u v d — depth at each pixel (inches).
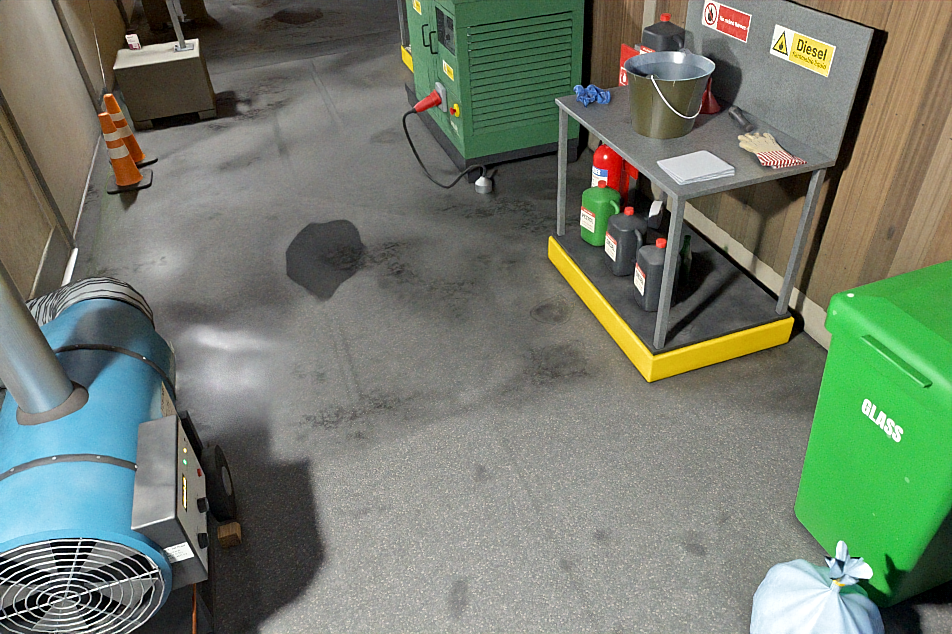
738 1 102.86
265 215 157.16
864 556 74.82
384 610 79.87
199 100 203.92
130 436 66.17
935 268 68.33
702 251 124.77
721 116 106.44
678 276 108.54
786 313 109.41
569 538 86.05
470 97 151.60
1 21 143.50
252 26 288.71
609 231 117.52
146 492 61.48
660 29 110.18
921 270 68.30
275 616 80.03
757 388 104.88
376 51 251.32
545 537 86.35
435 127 180.66
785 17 94.77
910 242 90.06
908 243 90.38
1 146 126.44
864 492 71.46
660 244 106.04
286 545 87.54
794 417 99.83
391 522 89.40
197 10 293.41
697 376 107.68
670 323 109.05
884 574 72.54
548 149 165.58
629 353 110.80
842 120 89.69
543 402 105.07
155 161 183.86
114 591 62.63
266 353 118.06
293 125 199.24
